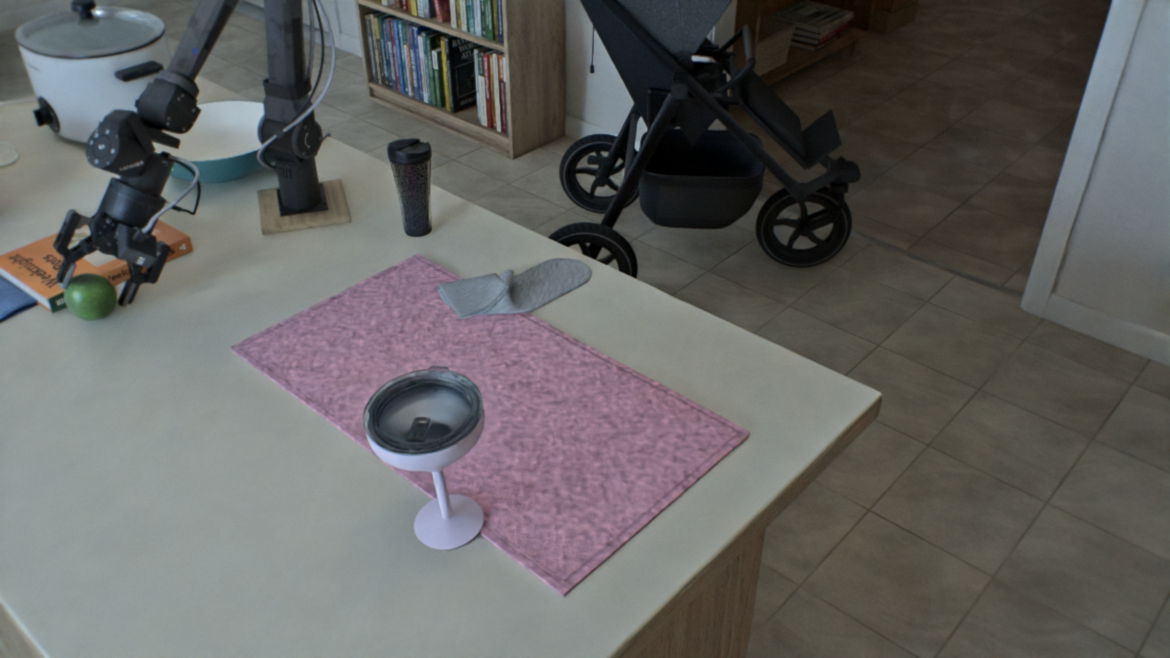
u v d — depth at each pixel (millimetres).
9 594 1025
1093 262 2858
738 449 1202
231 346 1364
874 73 4628
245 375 1319
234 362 1342
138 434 1224
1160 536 2310
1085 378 2786
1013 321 3010
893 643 2071
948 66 4699
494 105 3876
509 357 1344
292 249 1580
